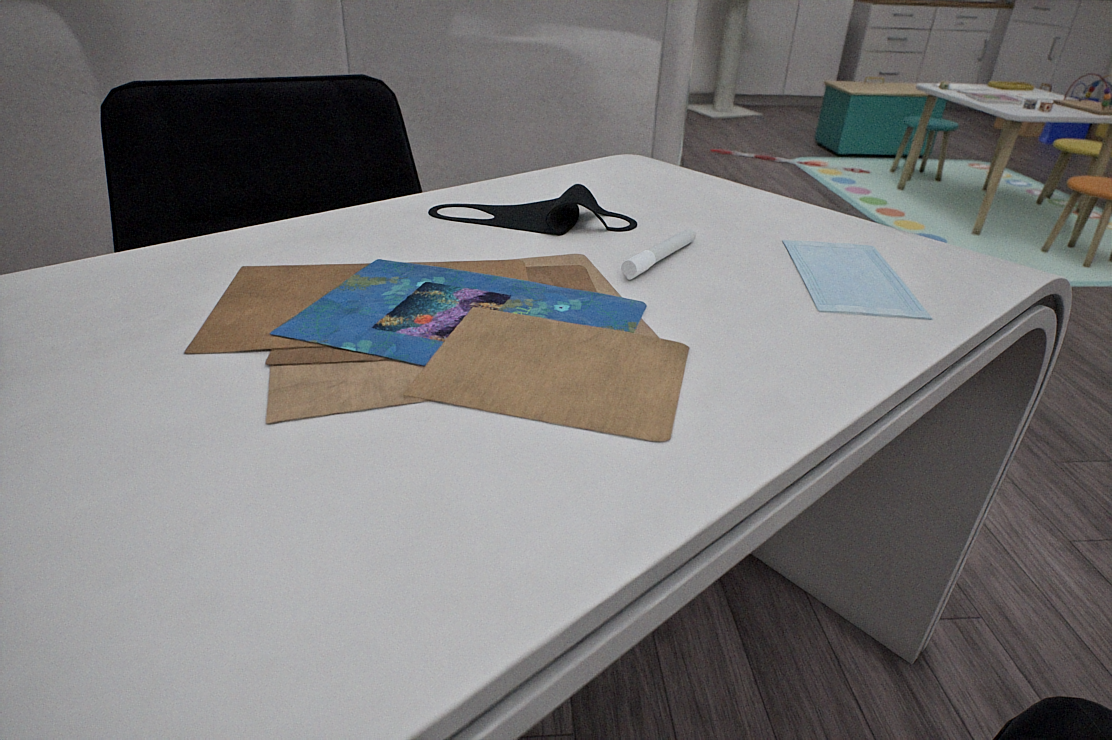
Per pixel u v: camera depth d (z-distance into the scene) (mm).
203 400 458
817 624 1237
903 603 1146
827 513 1205
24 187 1735
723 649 1185
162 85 942
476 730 306
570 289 621
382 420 446
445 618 316
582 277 647
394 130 1062
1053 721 594
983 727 1079
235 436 426
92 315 555
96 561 337
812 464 445
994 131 5114
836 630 1227
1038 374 868
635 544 360
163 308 570
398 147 1069
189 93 950
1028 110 2881
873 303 622
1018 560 1389
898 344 561
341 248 696
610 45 1672
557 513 378
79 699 276
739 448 434
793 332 573
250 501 377
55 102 1643
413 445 425
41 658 291
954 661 1181
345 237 723
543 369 501
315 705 277
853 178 3838
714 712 1085
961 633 1231
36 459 401
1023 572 1361
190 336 531
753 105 5688
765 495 412
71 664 289
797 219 826
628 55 1687
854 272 679
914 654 1161
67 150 1699
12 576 328
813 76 5575
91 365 491
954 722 1085
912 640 1155
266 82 998
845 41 5805
